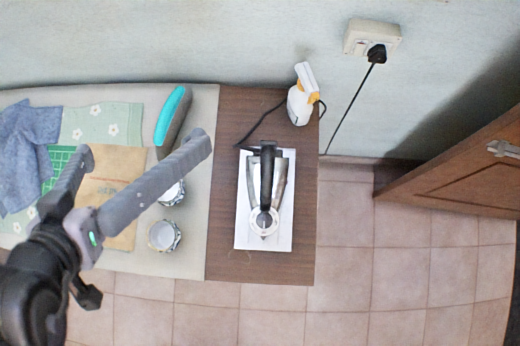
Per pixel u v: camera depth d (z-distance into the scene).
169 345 1.565
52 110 0.958
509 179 0.985
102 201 0.901
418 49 0.734
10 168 0.892
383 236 1.657
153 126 0.948
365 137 1.374
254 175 0.850
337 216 1.683
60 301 0.269
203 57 0.856
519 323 1.512
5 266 0.244
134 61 0.879
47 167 0.920
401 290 1.600
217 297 1.614
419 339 1.541
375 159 1.641
